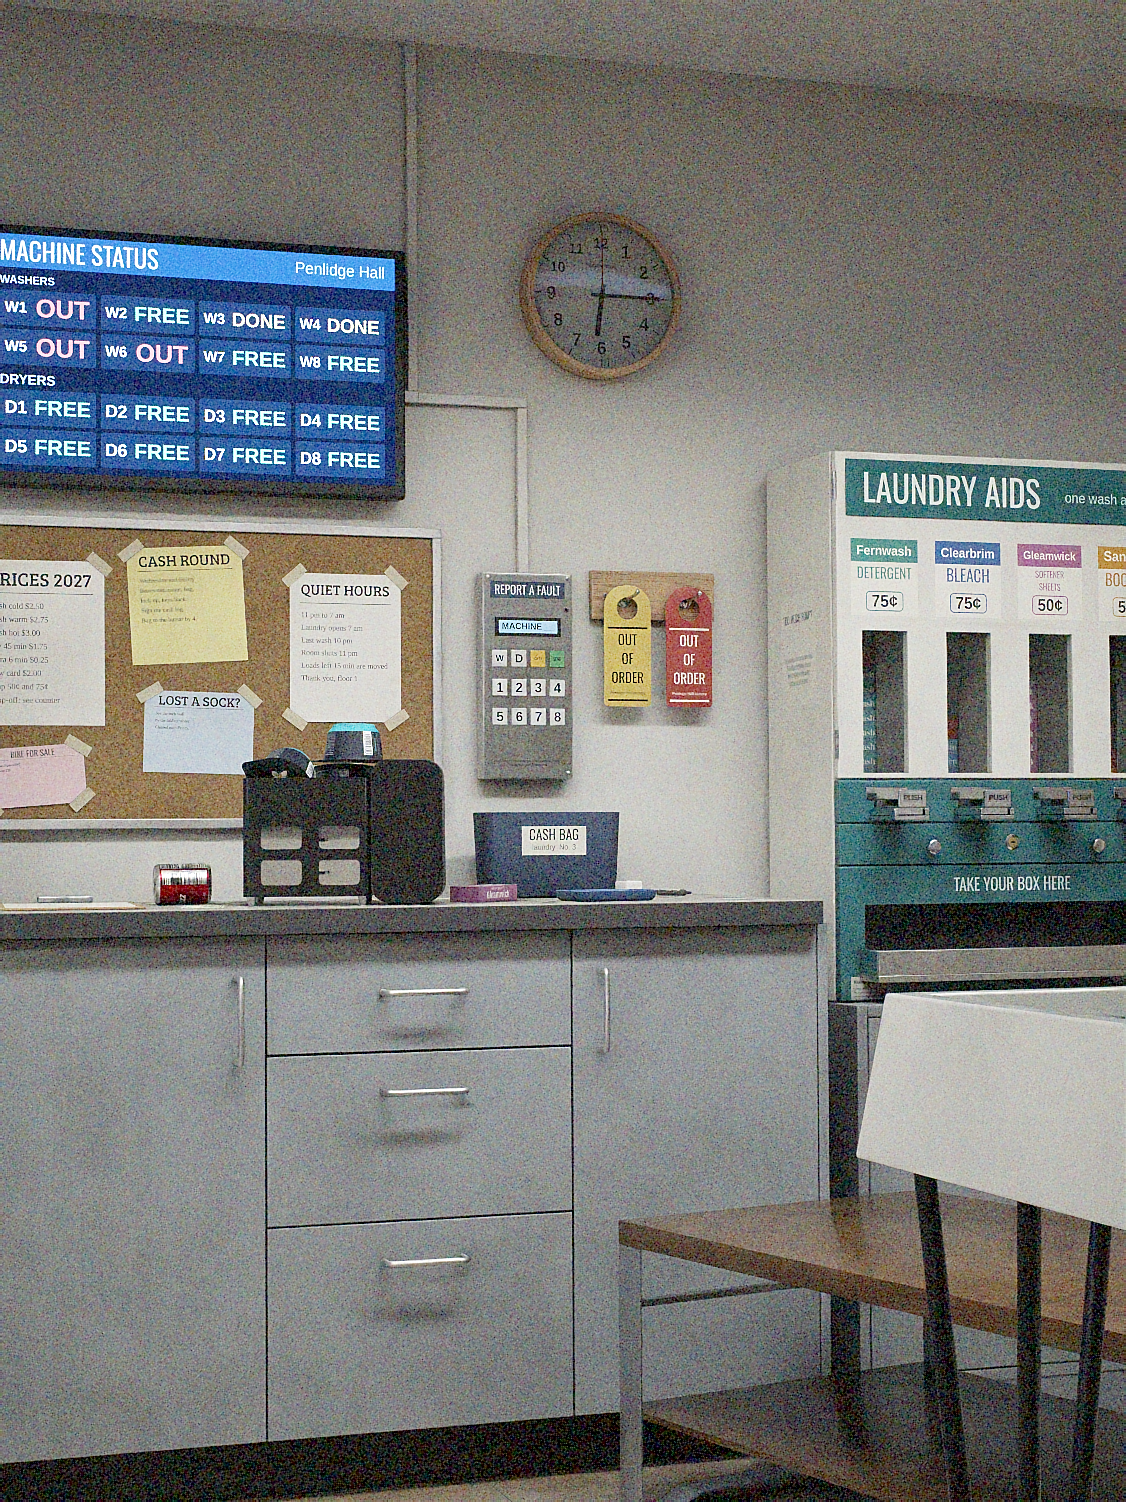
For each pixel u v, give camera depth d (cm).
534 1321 416.4
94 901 445.6
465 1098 413.8
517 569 471.0
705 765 482.8
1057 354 509.4
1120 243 514.8
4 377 437.3
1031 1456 204.4
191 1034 400.0
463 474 469.3
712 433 485.3
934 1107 209.3
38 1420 390.8
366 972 409.3
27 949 392.4
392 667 461.9
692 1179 425.9
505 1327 414.8
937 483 462.9
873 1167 447.4
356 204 464.4
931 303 500.9
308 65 462.4
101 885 446.1
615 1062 422.2
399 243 466.8
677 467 482.8
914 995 217.1
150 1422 396.2
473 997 414.8
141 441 444.4
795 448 490.7
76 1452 392.4
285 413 452.7
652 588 478.4
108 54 450.9
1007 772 466.0
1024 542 468.5
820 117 494.5
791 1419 388.2
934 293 501.2
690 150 485.6
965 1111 204.3
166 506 451.7
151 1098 397.7
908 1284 341.6
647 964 424.5
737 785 484.7
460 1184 413.1
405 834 418.7
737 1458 431.8
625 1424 397.1
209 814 450.7
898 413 497.9
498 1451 421.1
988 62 483.2
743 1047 429.5
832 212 494.7
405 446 466.0
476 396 468.9
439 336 468.7
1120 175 515.3
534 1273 416.7
